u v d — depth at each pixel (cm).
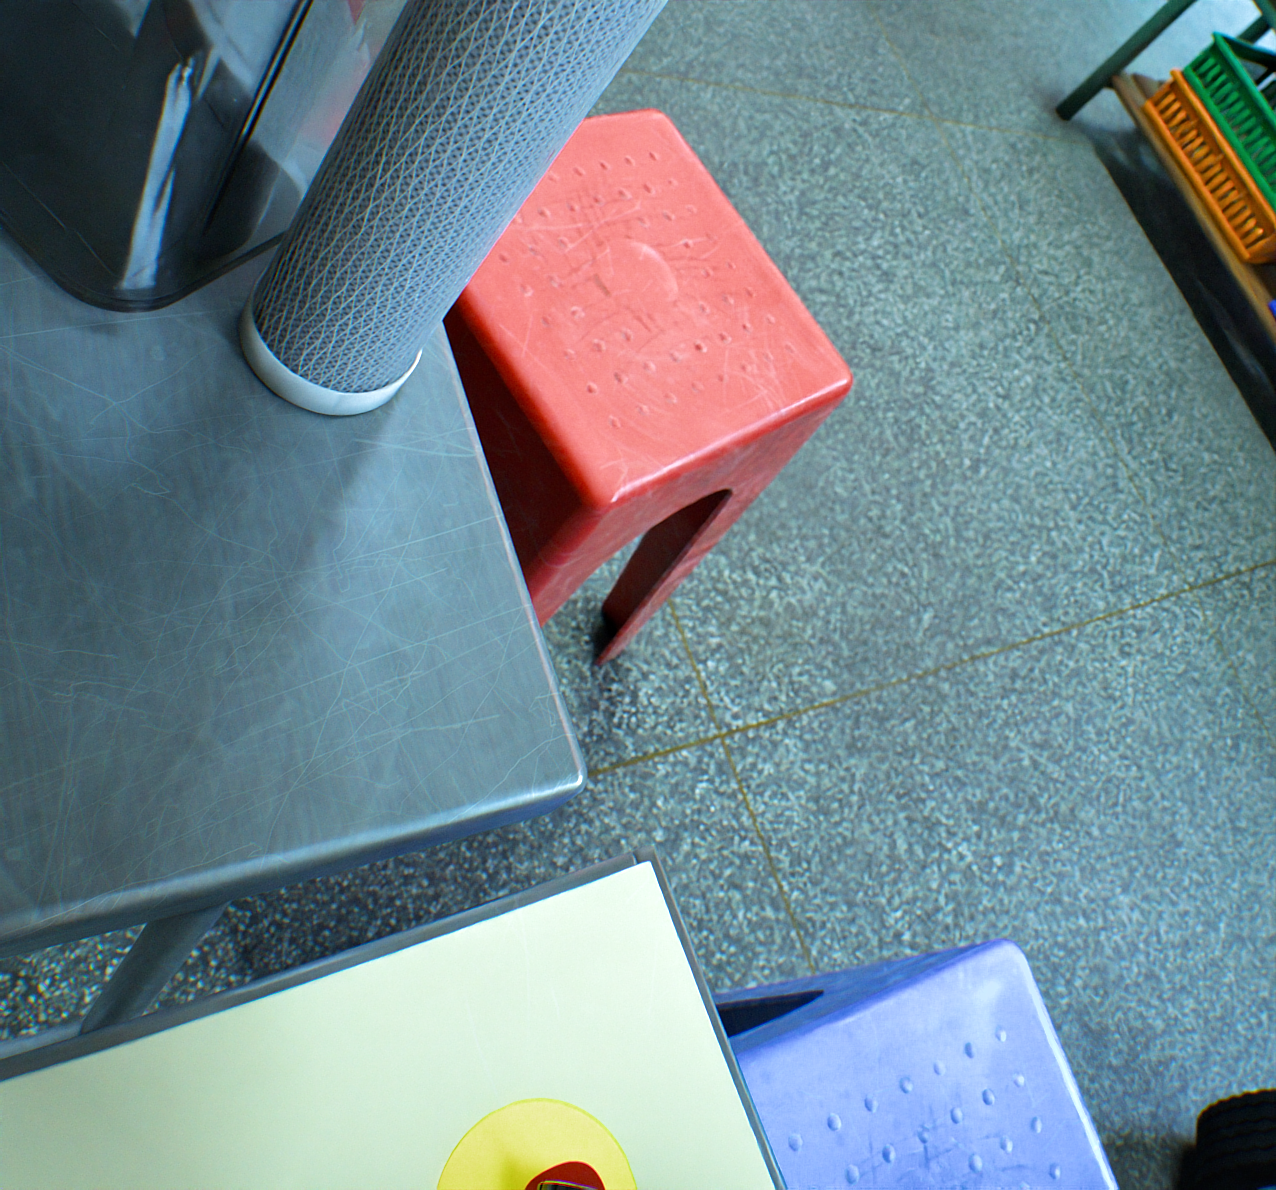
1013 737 146.9
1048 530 173.8
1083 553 175.6
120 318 32.4
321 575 31.8
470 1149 26.0
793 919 116.0
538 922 29.9
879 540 152.6
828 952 116.1
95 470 29.7
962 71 240.3
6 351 30.0
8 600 26.9
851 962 116.9
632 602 119.9
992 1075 65.3
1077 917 136.6
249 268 35.7
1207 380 228.1
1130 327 221.8
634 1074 29.1
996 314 197.6
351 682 30.7
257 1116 24.1
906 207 199.8
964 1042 65.5
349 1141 24.8
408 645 32.1
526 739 32.6
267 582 30.8
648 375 80.3
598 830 109.8
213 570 30.2
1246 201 230.1
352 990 26.6
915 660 144.7
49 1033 56.7
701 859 114.1
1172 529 192.8
